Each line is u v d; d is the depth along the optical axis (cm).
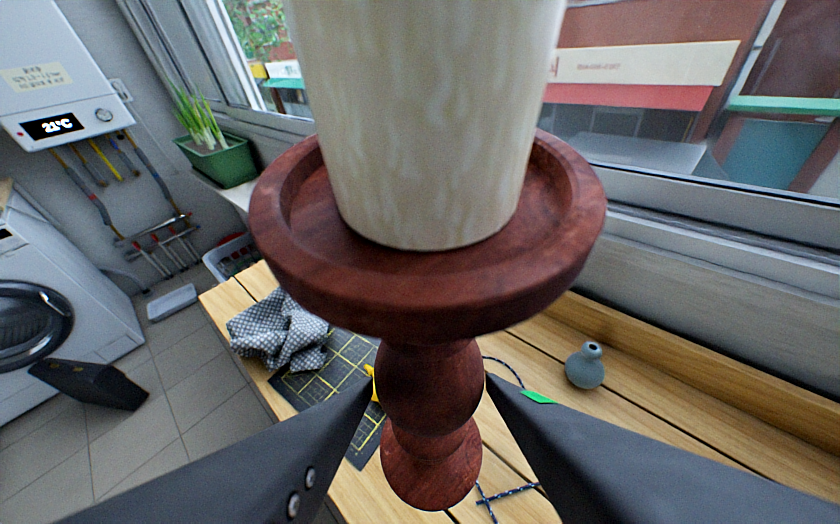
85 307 147.3
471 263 5.2
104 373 127.0
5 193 131.0
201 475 5.5
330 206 6.5
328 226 6.0
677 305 43.0
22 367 135.8
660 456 5.5
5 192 131.8
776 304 35.2
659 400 43.3
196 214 218.7
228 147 131.5
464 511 36.4
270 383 52.9
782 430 38.8
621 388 45.3
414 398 10.7
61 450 129.9
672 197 40.9
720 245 37.1
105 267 190.0
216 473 5.5
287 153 7.2
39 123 138.1
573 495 5.4
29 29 127.8
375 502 38.2
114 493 114.4
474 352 11.4
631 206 45.5
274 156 120.0
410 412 11.1
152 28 156.5
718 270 37.6
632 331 46.2
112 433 133.0
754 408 39.7
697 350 41.2
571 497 5.4
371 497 38.7
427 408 10.8
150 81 177.9
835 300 32.4
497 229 5.5
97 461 124.4
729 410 41.3
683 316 43.2
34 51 130.5
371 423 45.5
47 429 138.4
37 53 131.3
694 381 43.5
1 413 139.4
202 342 167.9
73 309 144.5
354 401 10.0
